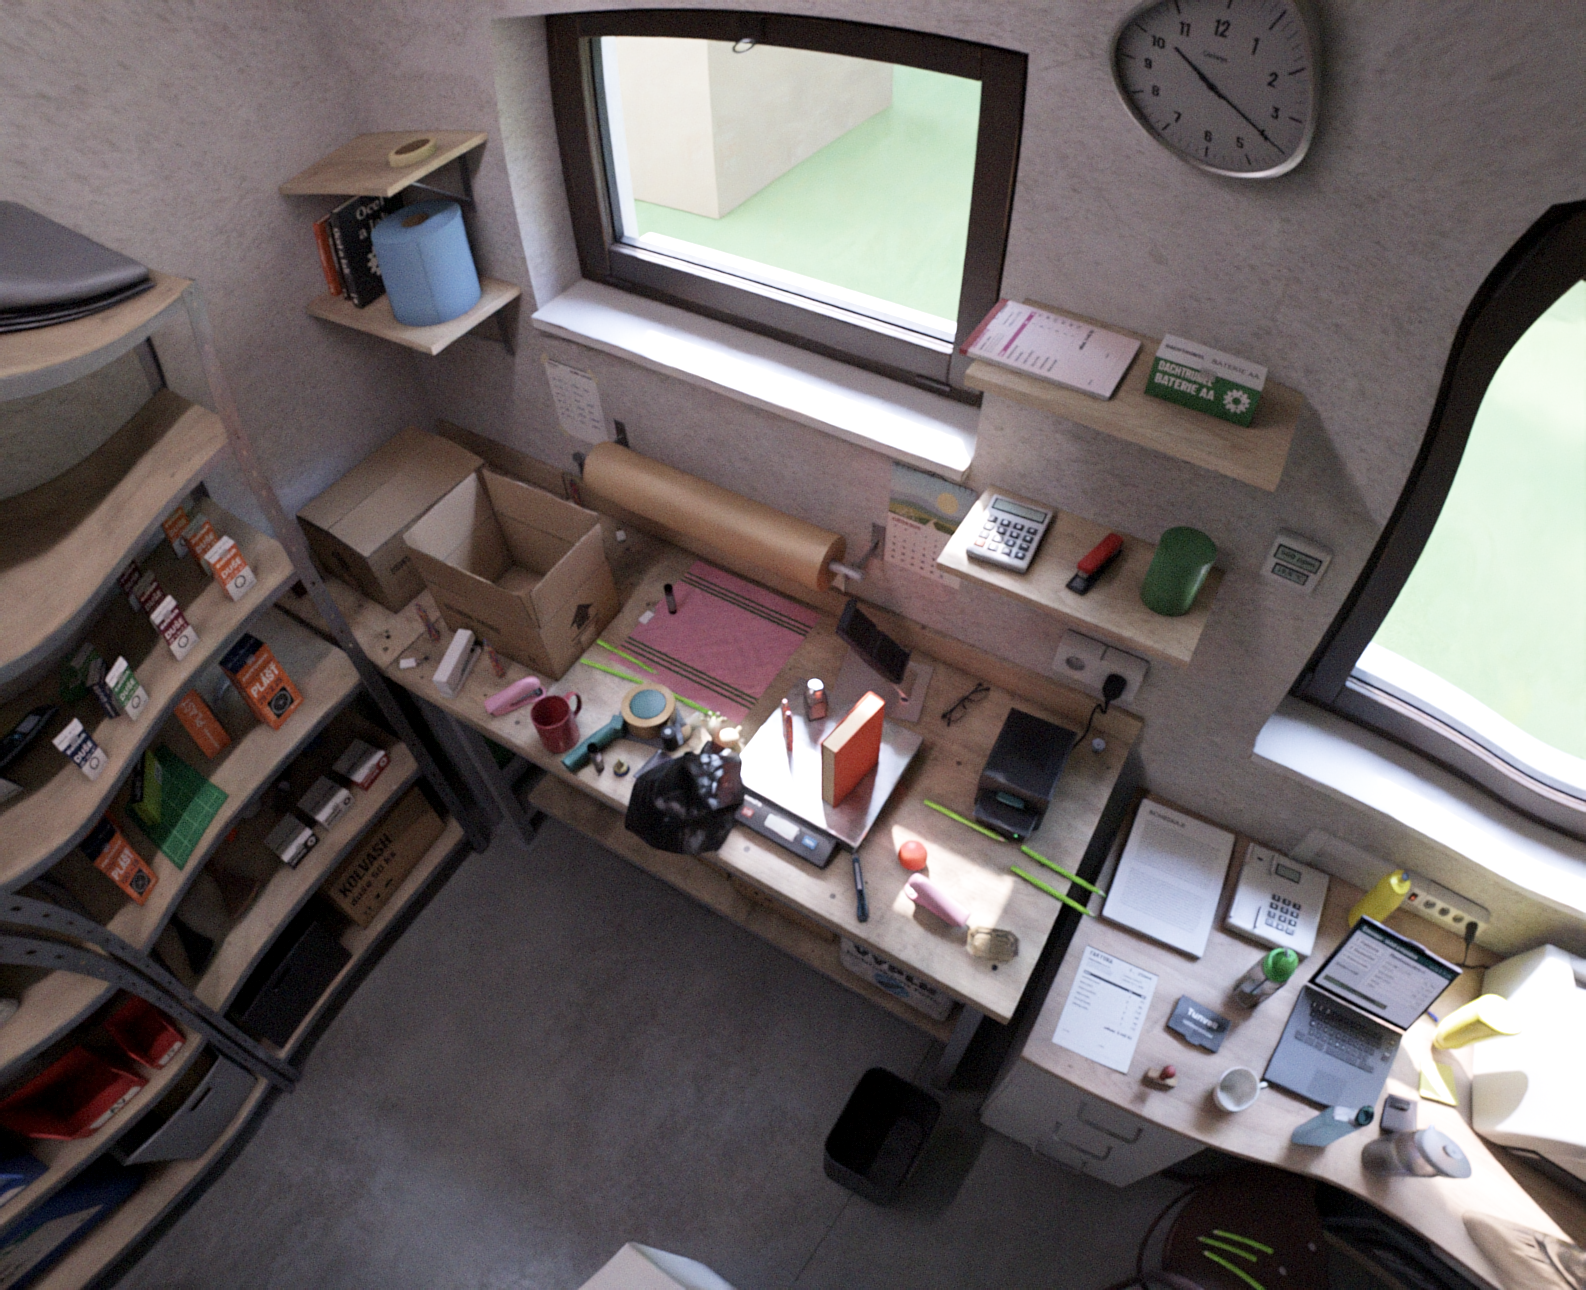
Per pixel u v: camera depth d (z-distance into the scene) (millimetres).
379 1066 2315
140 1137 1862
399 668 2012
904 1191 2145
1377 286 990
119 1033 1747
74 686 1486
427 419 2420
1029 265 1276
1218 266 1126
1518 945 1614
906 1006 2237
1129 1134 1728
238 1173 2040
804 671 1998
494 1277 1950
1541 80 791
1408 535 1351
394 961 2505
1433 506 1282
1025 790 1660
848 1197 2139
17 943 1337
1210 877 1830
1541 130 805
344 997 2432
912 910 1661
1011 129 1252
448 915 2594
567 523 1948
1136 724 1822
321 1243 1944
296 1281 1897
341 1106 2226
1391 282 968
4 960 1338
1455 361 1088
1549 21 777
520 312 1940
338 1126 2185
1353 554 1313
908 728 1904
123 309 1154
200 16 1397
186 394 1686
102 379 1444
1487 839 1532
